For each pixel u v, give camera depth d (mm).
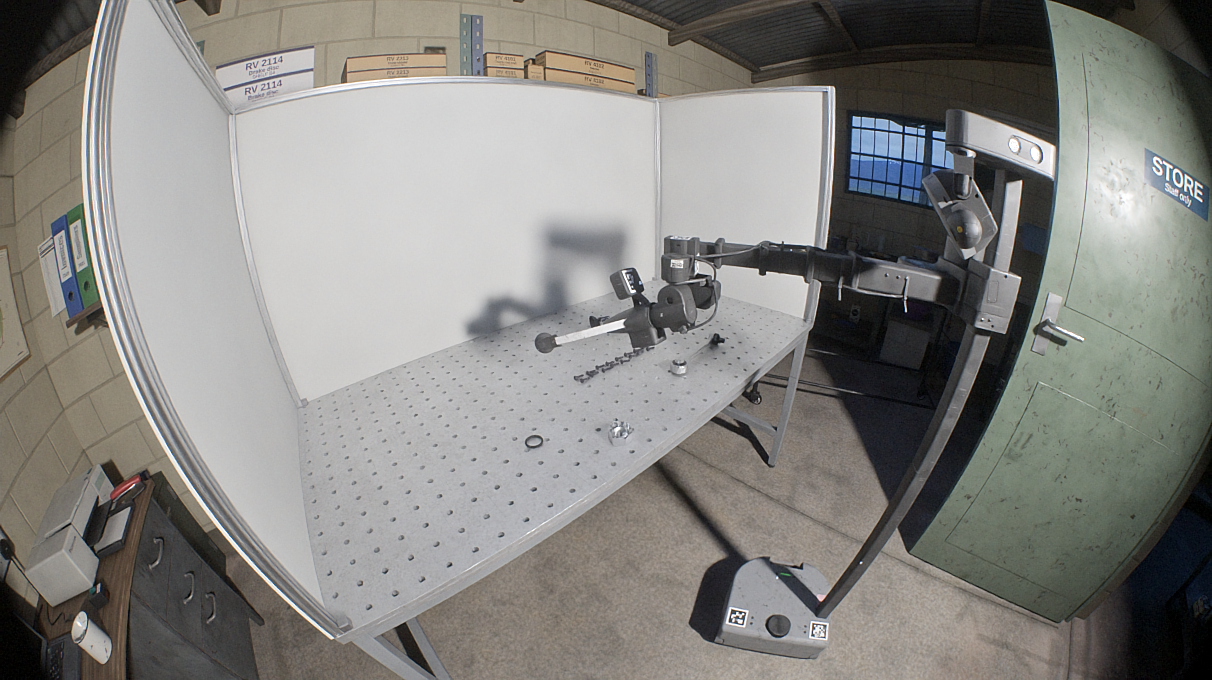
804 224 1232
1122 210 283
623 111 1374
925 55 1596
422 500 611
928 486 1392
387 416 848
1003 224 338
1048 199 1349
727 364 1058
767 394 2240
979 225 282
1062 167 411
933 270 487
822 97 981
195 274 314
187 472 186
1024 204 1531
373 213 889
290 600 285
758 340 1199
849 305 2990
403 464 695
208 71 257
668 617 1049
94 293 317
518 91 1049
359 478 645
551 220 1336
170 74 145
